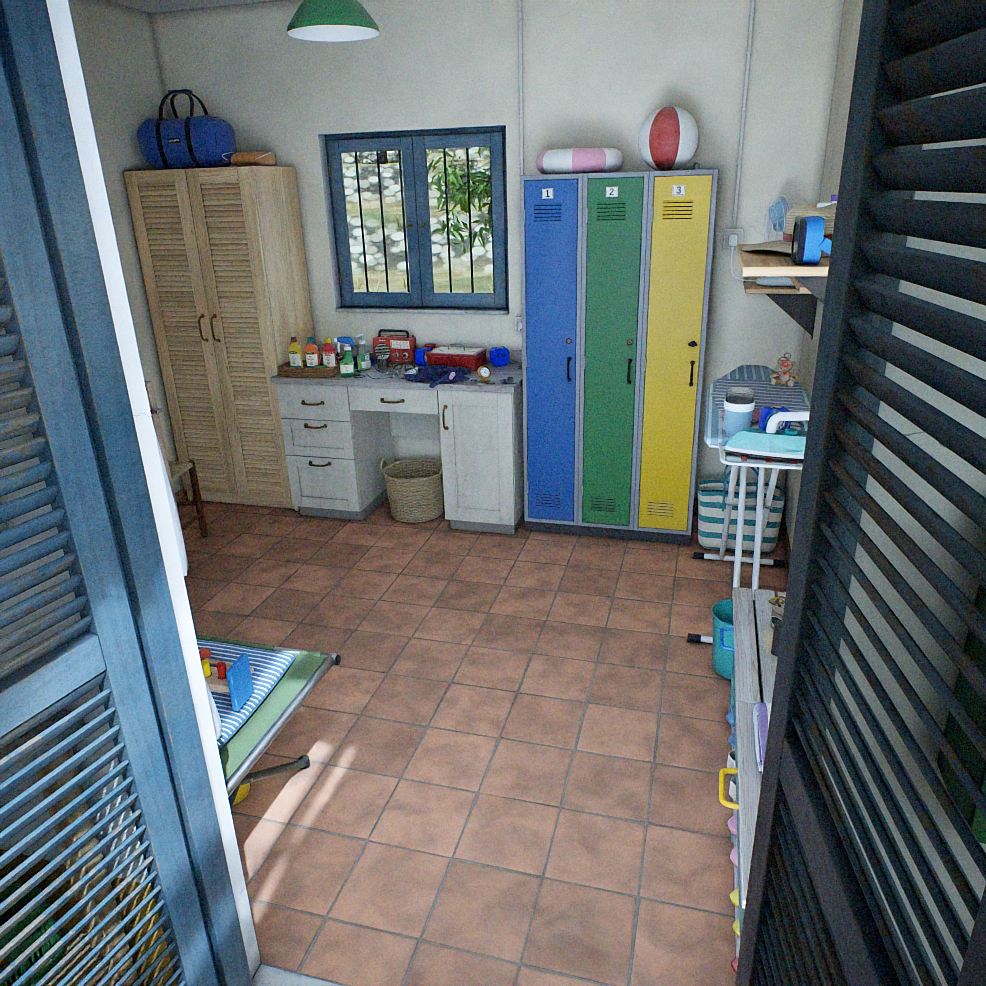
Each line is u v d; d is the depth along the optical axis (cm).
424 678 285.1
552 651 298.4
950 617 87.5
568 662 291.4
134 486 122.8
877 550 66.0
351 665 293.6
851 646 71.4
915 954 58.0
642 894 196.4
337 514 422.6
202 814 147.2
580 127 362.1
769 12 326.2
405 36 367.9
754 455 244.8
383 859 208.7
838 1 318.6
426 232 403.9
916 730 93.7
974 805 82.1
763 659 209.4
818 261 157.9
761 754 170.2
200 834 147.0
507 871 204.4
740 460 243.7
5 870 160.0
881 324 78.0
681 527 377.1
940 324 55.6
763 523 328.9
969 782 50.4
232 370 410.5
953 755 52.7
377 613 328.8
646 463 369.8
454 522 404.6
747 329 375.2
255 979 178.1
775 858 97.8
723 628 225.3
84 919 121.6
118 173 383.5
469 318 410.7
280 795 231.8
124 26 380.2
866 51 67.2
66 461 107.1
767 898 100.4
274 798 230.8
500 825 218.6
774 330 372.1
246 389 412.5
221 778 160.4
